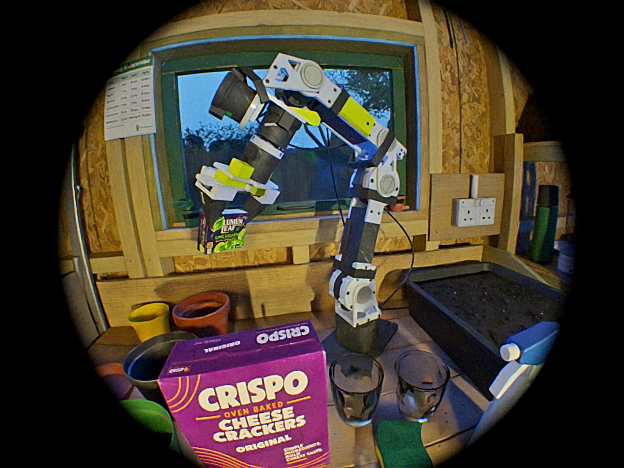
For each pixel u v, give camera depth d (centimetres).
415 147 67.0
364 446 29.3
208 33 50.1
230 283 62.4
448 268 64.4
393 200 46.7
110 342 52.6
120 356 47.8
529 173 80.4
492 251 68.3
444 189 66.7
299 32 53.4
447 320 44.3
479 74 69.3
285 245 64.5
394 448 26.3
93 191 59.9
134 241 58.0
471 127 72.9
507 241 70.9
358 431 31.9
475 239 82.3
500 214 71.7
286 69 31.7
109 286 57.4
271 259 72.4
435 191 66.4
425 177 66.5
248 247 63.1
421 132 63.5
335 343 51.8
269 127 34.0
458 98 70.2
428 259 70.0
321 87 34.8
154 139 55.6
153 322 49.6
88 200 60.1
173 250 60.2
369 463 26.9
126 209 56.0
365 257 45.2
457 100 70.3
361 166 45.9
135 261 59.2
